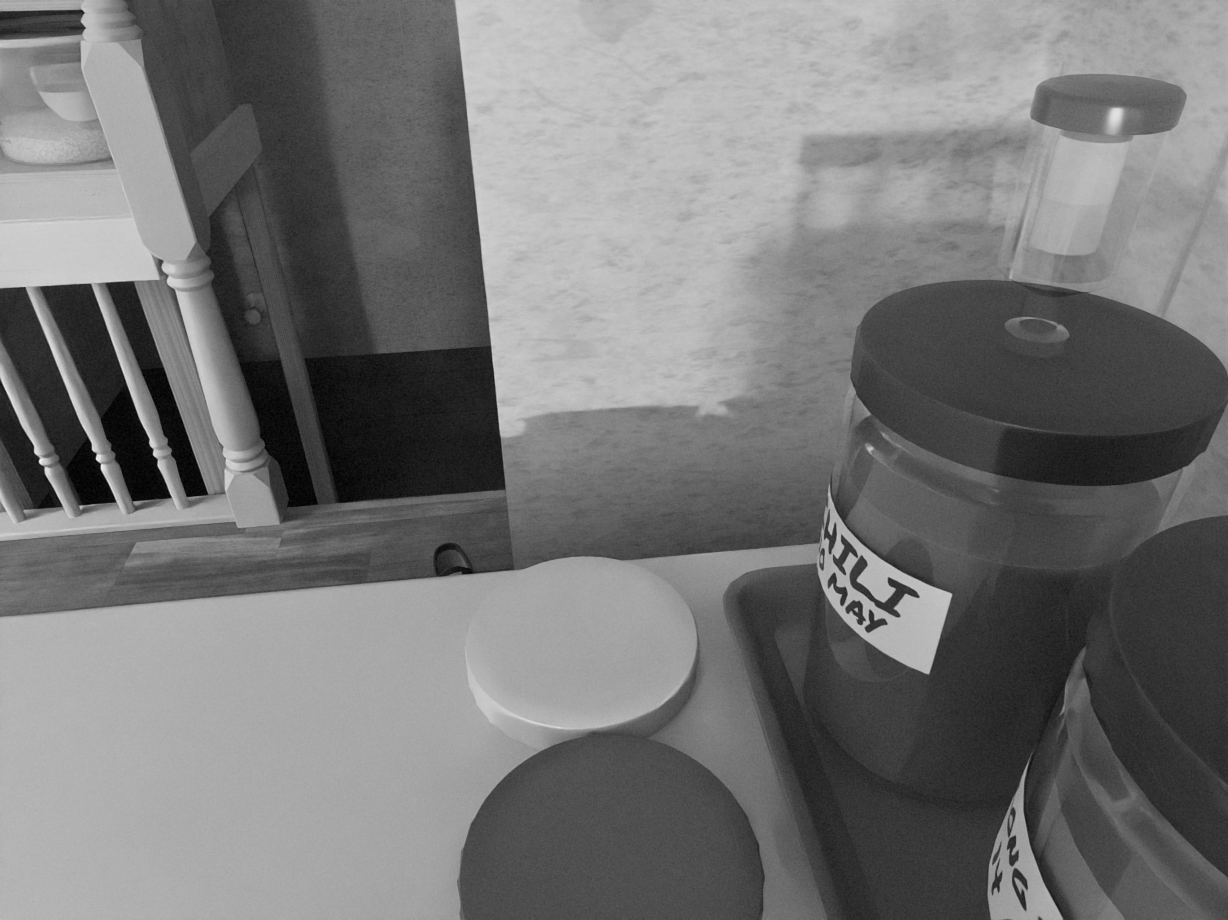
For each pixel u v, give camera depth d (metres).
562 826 0.301
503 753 0.345
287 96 2.993
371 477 3.925
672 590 0.397
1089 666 0.176
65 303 3.009
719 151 0.469
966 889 0.294
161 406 3.610
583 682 0.353
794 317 0.532
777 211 0.492
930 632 0.273
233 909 0.296
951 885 0.295
